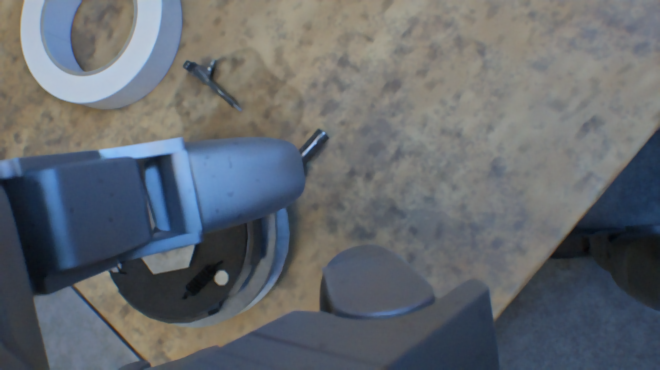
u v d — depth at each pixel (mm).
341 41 307
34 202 87
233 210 119
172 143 114
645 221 1054
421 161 289
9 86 382
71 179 90
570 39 269
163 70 336
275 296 312
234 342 59
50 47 343
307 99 311
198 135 333
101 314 353
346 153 303
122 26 354
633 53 260
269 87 319
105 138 354
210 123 331
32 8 346
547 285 1103
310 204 308
